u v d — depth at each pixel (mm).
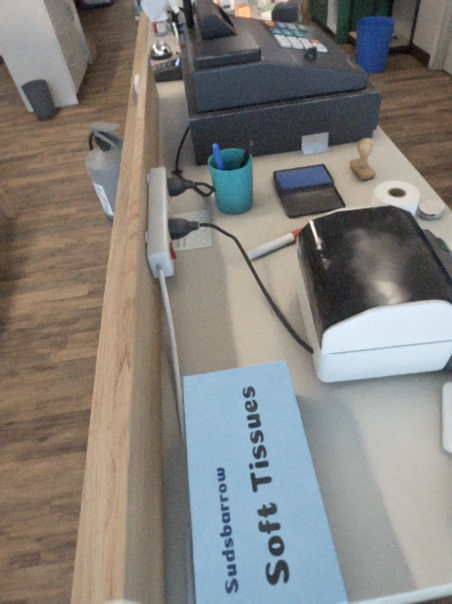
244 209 758
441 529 388
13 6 2968
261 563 315
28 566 1165
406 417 468
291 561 314
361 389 498
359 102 837
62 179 2678
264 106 826
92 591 380
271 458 370
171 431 484
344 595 295
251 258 668
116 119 3250
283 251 681
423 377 500
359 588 363
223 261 679
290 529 329
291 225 726
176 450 468
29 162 2894
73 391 1560
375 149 877
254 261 672
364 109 849
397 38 3609
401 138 2621
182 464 456
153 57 1423
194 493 355
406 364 479
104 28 5322
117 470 331
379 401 485
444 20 3061
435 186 2233
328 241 478
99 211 2377
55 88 3440
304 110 834
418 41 3464
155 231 600
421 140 2582
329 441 458
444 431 441
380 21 3330
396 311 398
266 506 343
